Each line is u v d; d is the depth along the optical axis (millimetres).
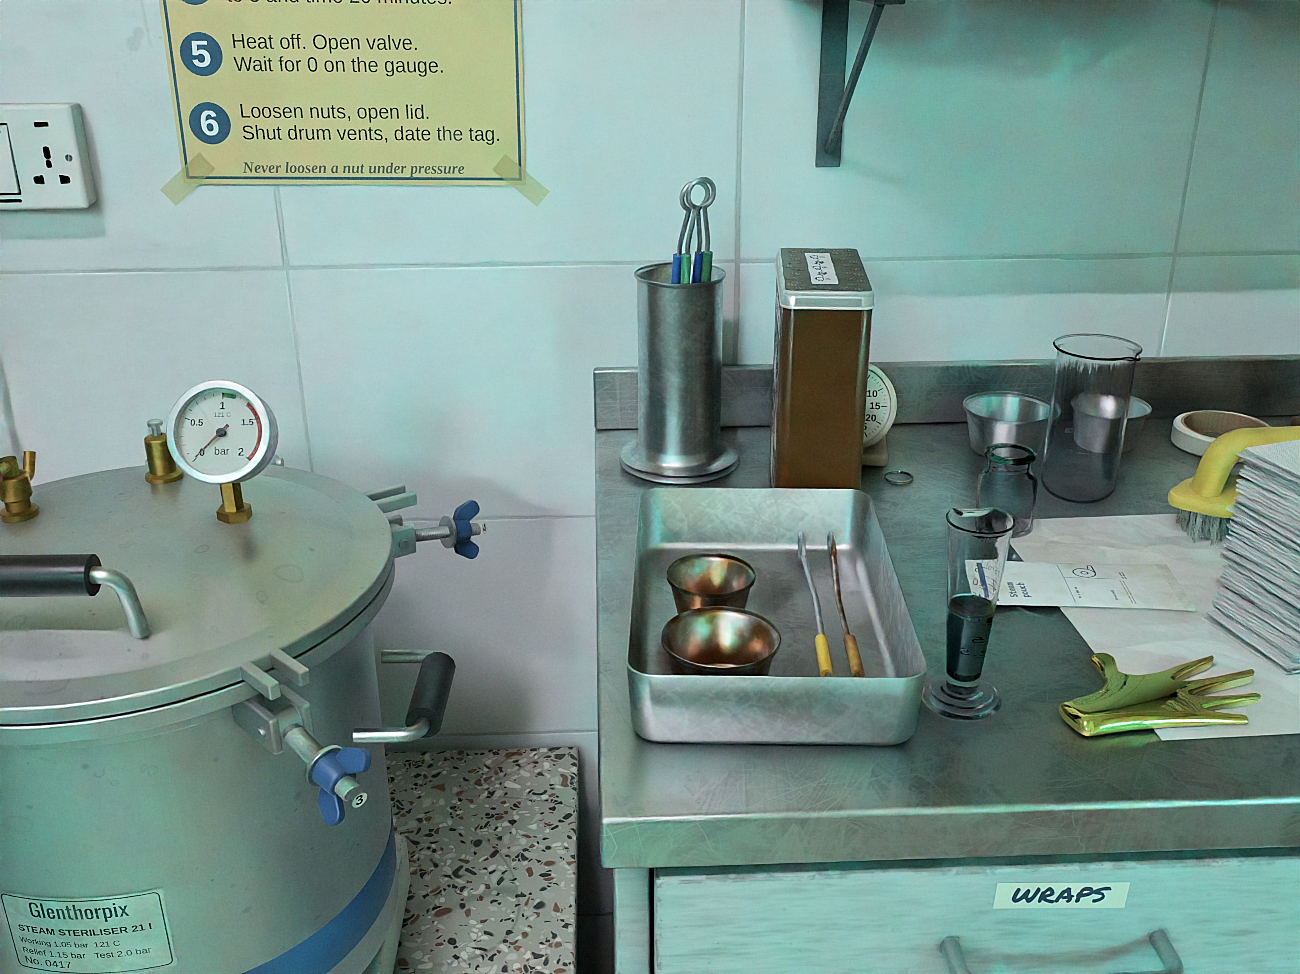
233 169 1082
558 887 1128
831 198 1116
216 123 1066
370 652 881
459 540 981
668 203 1112
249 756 766
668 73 1067
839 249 1005
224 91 1056
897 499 1031
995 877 690
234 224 1103
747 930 698
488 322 1148
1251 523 792
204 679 707
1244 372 1182
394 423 1184
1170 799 672
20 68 1044
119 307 1129
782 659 801
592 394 1181
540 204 1107
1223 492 947
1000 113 1092
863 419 925
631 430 1179
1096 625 839
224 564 784
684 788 682
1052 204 1126
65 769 720
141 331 1138
